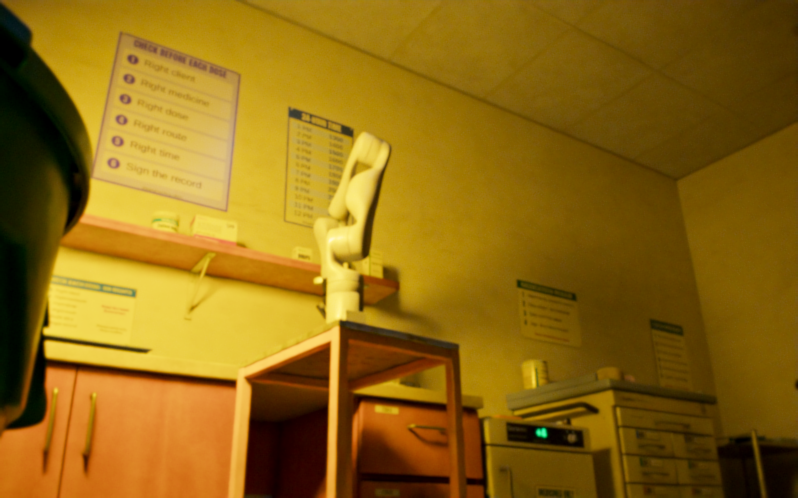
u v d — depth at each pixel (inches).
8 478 56.23
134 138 98.60
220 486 65.78
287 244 106.78
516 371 124.61
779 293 148.56
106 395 62.87
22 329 23.45
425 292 119.01
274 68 117.12
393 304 114.28
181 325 93.30
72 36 98.48
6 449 56.89
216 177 103.81
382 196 120.93
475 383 118.36
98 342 66.21
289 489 88.26
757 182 158.31
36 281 24.05
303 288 103.53
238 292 99.51
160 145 100.49
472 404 84.94
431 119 134.62
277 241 105.97
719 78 138.20
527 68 135.12
